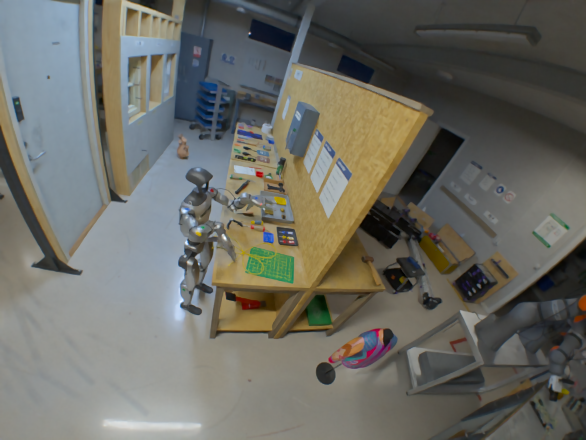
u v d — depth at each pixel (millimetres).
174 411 1172
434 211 4390
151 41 2046
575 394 1072
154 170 3081
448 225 3756
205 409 1246
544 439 775
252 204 1329
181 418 1155
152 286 1789
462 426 1449
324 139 1410
